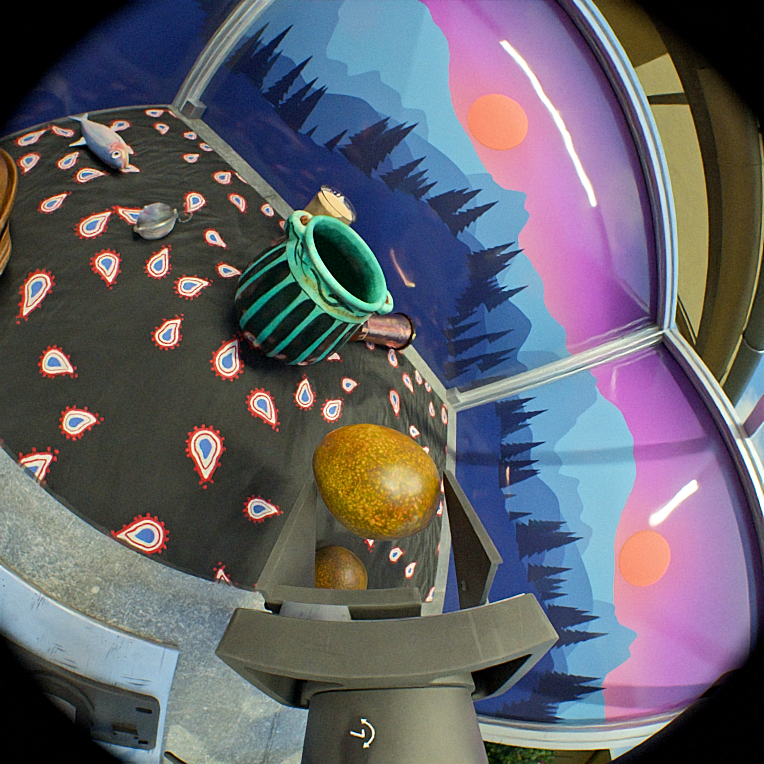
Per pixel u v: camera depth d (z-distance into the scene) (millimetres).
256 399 271
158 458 163
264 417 272
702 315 433
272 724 88
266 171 367
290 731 91
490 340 598
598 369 515
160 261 197
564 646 204
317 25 125
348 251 274
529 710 136
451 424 720
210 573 157
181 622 110
